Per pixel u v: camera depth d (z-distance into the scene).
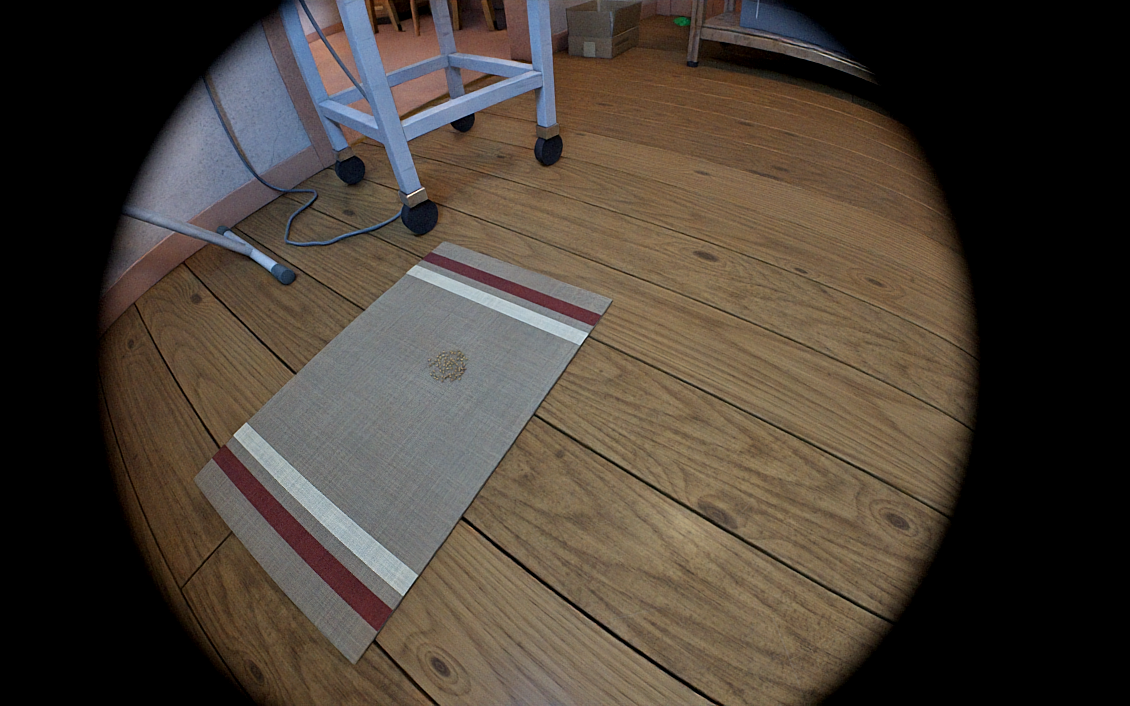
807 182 0.770
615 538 0.397
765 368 0.504
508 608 0.366
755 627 0.333
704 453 0.443
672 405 0.485
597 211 0.752
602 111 1.063
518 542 0.404
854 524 0.375
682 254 0.654
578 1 1.467
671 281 0.617
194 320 0.680
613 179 0.820
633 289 0.613
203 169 0.772
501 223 0.756
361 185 0.919
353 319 0.631
